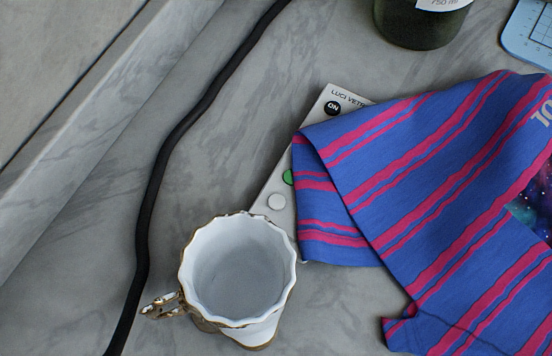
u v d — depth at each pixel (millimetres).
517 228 337
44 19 295
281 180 364
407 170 378
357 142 366
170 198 372
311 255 335
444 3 377
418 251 352
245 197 373
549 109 356
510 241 337
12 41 281
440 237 351
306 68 422
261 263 334
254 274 337
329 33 437
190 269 284
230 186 376
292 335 332
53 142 324
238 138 393
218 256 327
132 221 364
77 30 324
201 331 333
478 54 430
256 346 319
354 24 442
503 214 340
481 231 341
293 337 332
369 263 351
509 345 318
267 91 412
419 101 394
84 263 351
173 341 330
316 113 388
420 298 337
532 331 323
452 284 339
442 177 370
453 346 318
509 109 363
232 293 331
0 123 300
